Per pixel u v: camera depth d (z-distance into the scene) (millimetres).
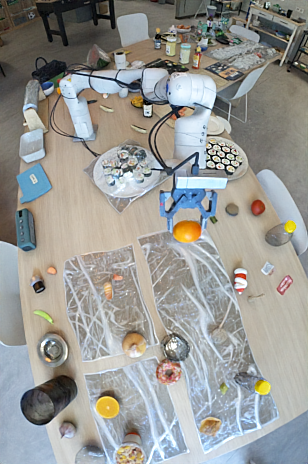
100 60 1259
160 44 1528
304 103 2641
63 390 500
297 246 838
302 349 652
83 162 979
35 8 4130
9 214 1695
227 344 669
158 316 708
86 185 923
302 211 1798
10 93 2551
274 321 701
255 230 855
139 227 846
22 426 1013
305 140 2242
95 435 524
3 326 654
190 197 502
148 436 531
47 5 2545
